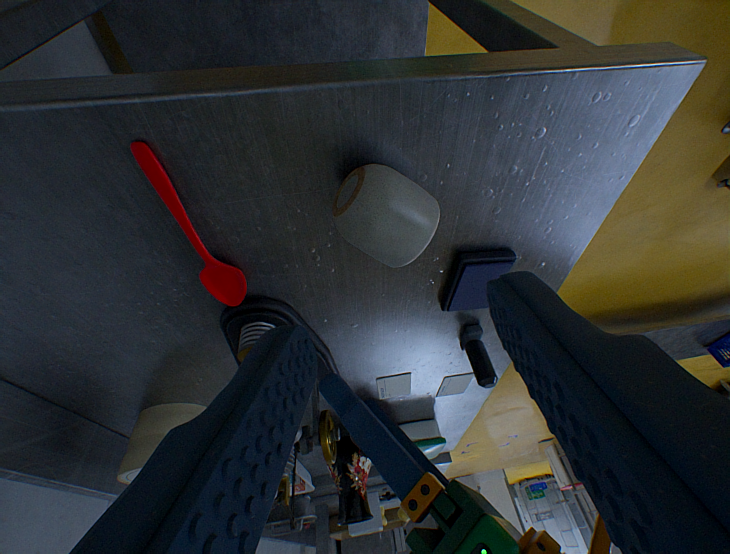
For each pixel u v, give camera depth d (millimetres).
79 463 433
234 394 62
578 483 5734
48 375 363
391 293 352
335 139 216
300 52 710
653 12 960
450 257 324
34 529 433
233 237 262
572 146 250
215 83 190
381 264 315
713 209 1691
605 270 1957
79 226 233
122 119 187
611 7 933
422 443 676
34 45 406
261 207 245
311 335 374
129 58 670
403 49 737
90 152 197
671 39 1026
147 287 288
